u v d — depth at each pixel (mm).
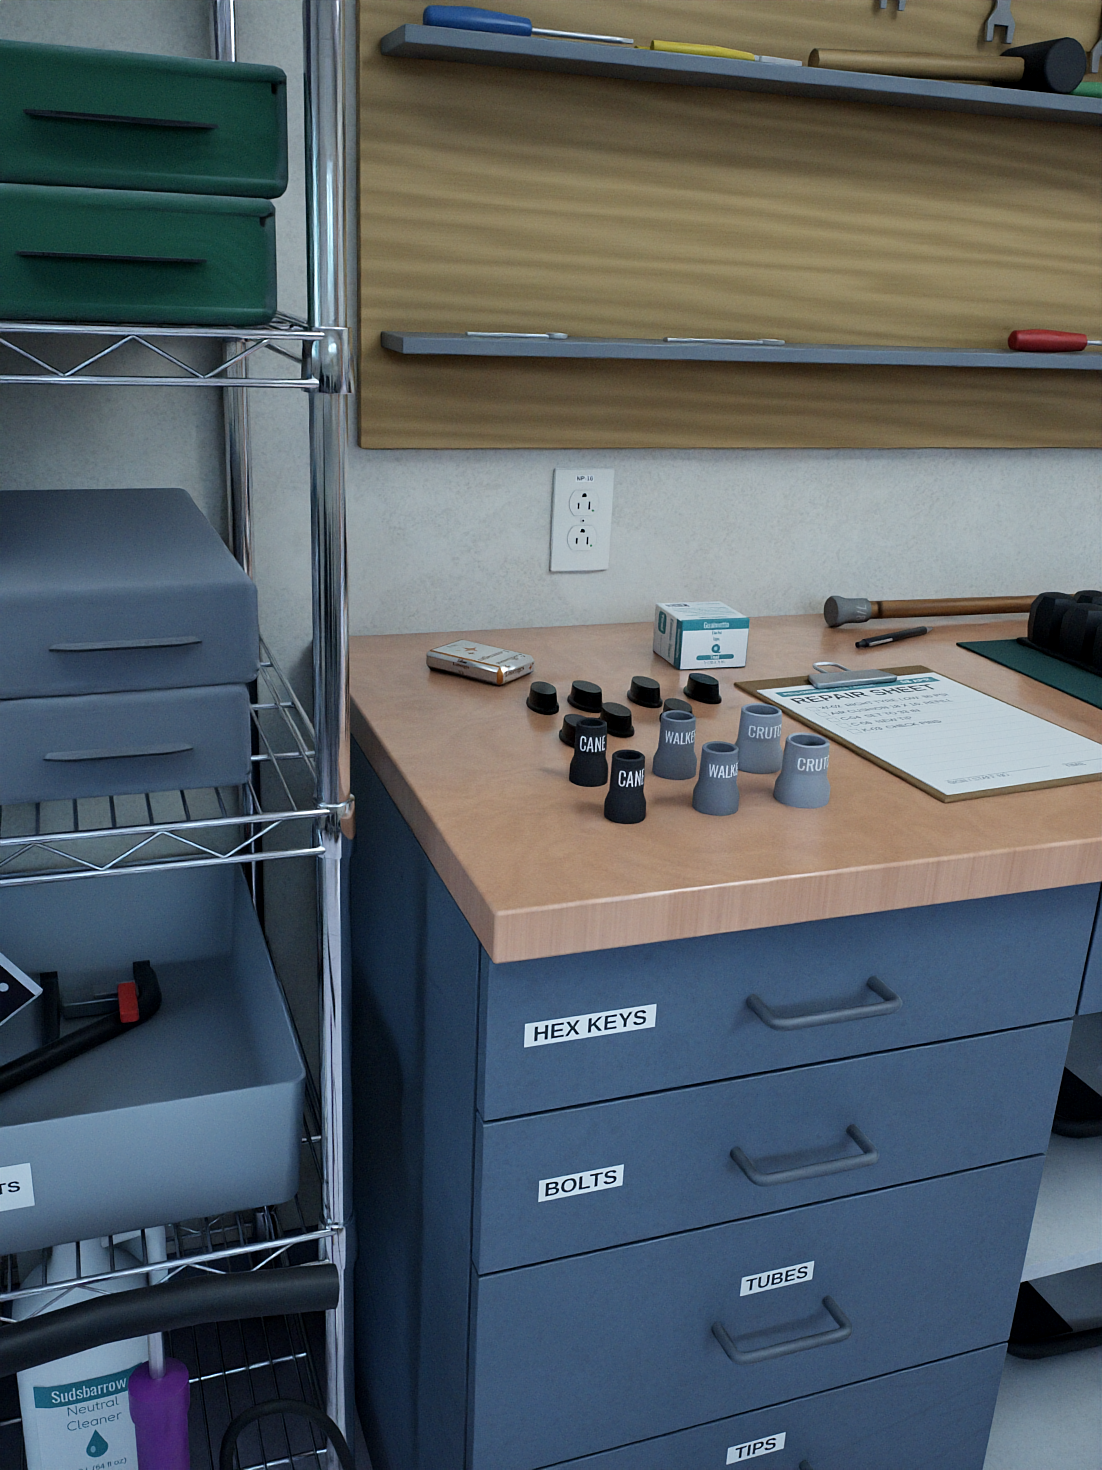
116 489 1232
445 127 1272
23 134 756
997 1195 1110
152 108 776
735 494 1526
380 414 1341
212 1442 1471
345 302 827
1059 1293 1584
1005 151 1479
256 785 1411
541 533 1461
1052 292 1559
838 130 1405
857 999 984
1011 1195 1116
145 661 906
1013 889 980
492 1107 903
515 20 1212
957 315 1527
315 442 849
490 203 1309
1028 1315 1523
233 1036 1294
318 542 870
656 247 1381
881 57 1338
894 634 1501
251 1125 1031
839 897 926
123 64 764
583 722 1048
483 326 1347
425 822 991
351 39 1236
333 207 802
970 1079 1053
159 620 900
